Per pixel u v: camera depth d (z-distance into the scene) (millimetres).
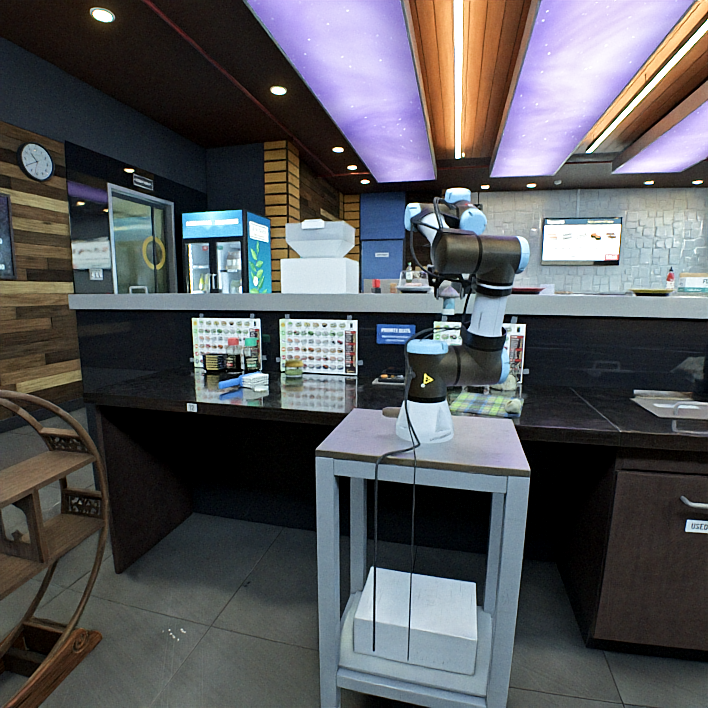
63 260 3472
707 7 2454
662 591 1035
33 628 1105
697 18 2573
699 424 1026
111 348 1934
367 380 1569
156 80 3585
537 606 1358
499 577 764
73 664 1086
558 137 4184
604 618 1082
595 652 1162
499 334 848
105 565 1550
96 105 3699
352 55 2757
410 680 865
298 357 1702
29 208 3146
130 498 1550
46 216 3294
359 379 1586
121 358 1928
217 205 5495
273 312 1710
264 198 5326
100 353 1954
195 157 5224
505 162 5065
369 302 1589
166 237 4849
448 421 869
